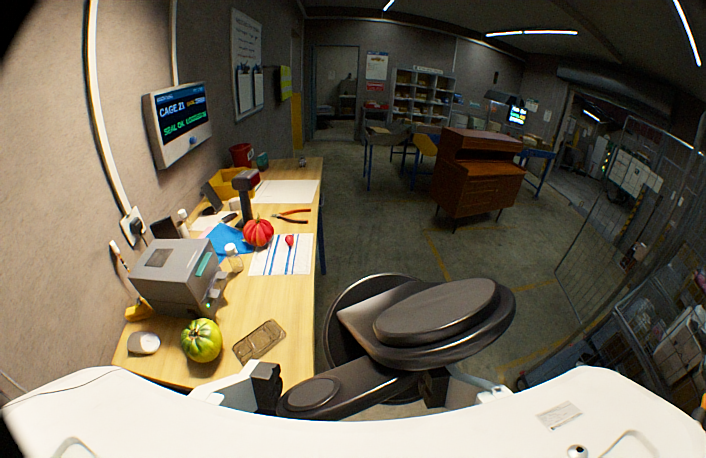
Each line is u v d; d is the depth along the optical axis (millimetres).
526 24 2113
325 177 3193
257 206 821
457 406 78
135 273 328
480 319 76
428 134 2510
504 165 2213
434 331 76
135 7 177
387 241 2173
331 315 185
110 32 149
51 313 121
